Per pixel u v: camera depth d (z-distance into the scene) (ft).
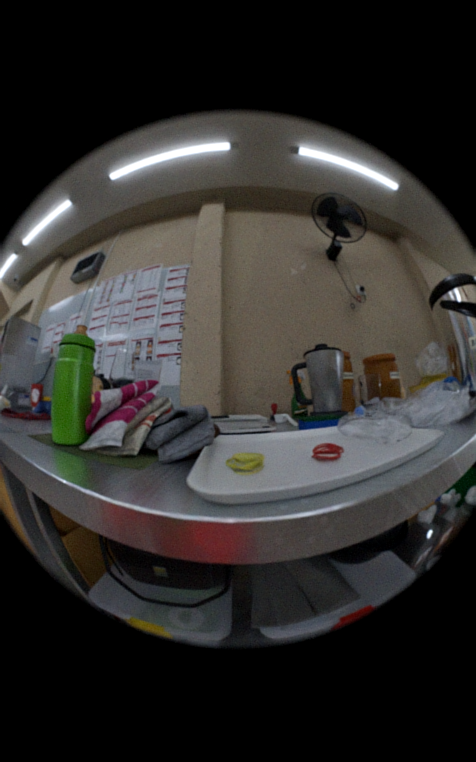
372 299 3.474
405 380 3.121
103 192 2.304
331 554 0.723
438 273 3.731
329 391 1.635
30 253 2.732
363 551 0.564
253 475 0.474
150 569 0.579
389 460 0.330
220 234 3.439
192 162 2.230
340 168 1.946
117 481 0.384
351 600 0.323
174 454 0.630
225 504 0.332
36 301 3.625
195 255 3.344
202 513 0.292
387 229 3.736
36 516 0.448
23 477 0.281
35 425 0.843
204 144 1.670
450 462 0.248
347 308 3.440
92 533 0.966
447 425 0.533
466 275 0.471
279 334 3.379
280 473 0.474
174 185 2.923
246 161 2.312
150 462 0.586
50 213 1.809
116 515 0.274
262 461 0.544
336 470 0.432
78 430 0.627
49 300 4.006
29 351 2.679
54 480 0.285
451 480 0.233
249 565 0.876
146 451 0.717
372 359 1.930
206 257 3.318
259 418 1.897
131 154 1.393
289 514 0.276
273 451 0.731
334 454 0.585
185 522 0.273
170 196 3.469
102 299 3.722
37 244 2.615
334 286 3.543
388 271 3.643
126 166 1.737
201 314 3.079
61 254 4.068
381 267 3.665
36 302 3.613
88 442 0.596
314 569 0.676
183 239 3.952
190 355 2.961
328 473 0.423
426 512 0.746
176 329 3.453
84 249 4.342
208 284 3.186
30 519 0.317
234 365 3.310
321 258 3.697
